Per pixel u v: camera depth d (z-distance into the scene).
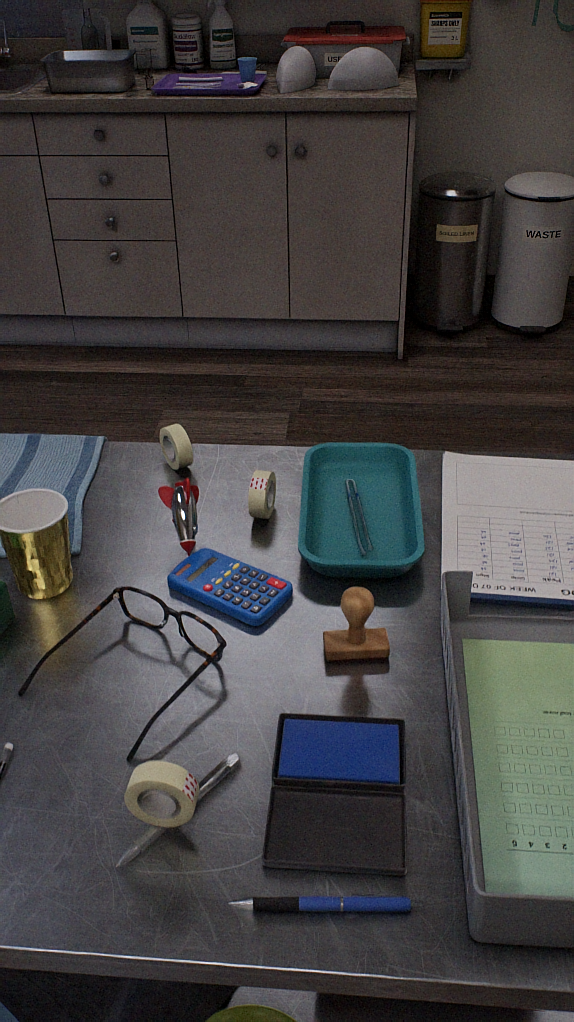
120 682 0.881
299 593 0.981
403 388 3.265
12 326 3.591
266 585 0.973
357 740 0.799
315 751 0.790
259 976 0.662
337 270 3.280
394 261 3.243
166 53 3.361
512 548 1.025
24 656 0.913
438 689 0.865
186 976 0.671
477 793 0.762
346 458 1.172
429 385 3.279
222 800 0.768
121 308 3.436
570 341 3.545
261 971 0.658
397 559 1.018
